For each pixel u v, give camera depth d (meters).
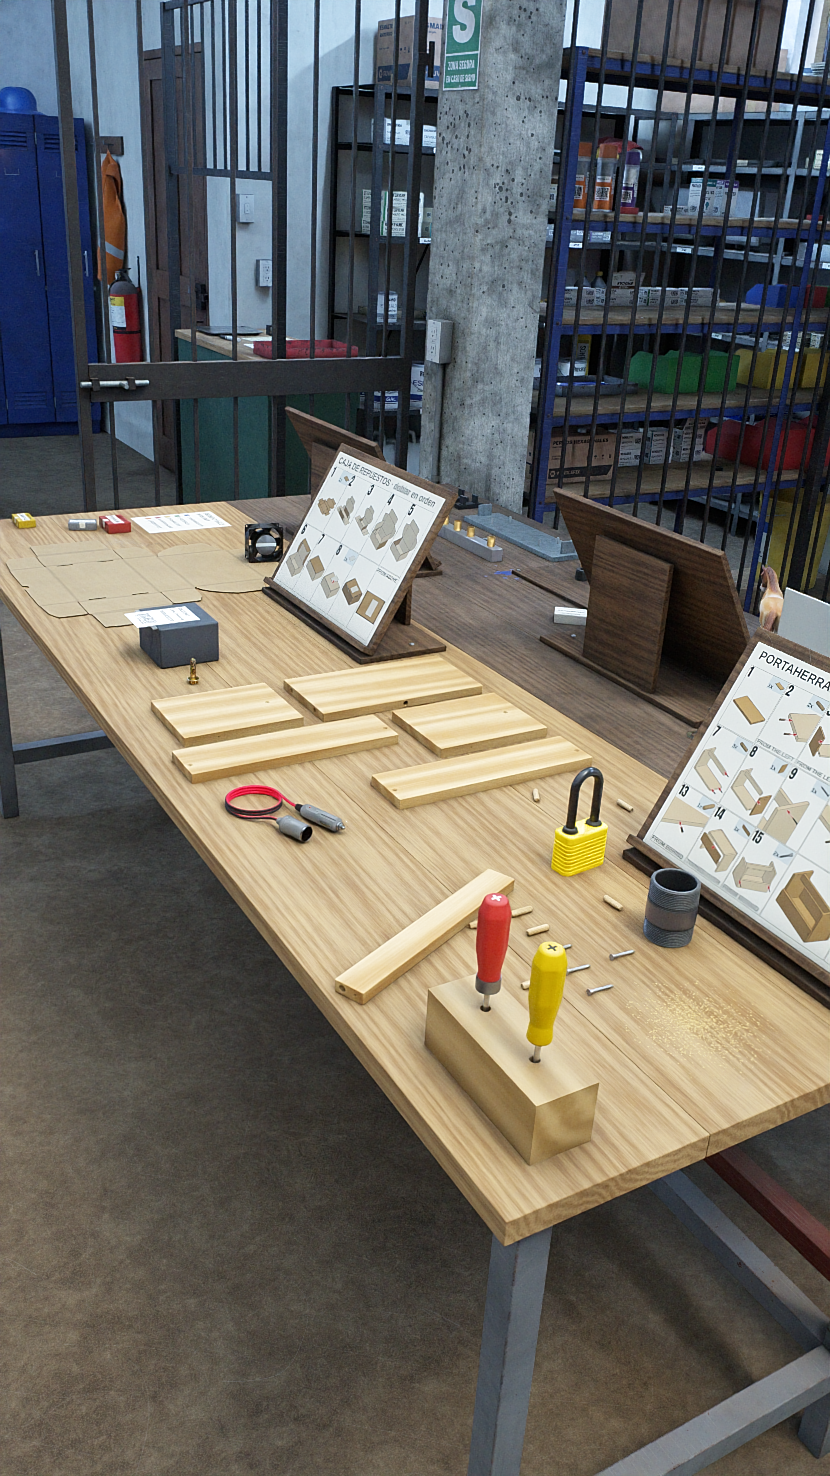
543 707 2.066
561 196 3.526
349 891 1.504
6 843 3.077
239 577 2.624
